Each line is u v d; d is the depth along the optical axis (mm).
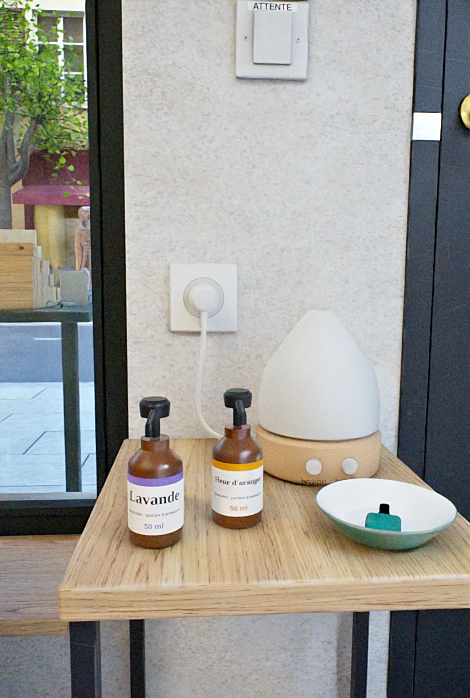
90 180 801
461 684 806
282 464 563
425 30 687
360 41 689
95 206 806
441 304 736
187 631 767
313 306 725
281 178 703
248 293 717
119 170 808
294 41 675
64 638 756
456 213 723
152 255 703
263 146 696
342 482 500
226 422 736
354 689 753
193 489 547
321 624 780
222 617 768
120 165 807
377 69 695
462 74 703
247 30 670
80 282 1247
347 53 690
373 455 571
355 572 395
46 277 1188
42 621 647
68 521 866
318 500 460
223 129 691
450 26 695
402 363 738
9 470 2440
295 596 385
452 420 757
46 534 866
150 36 672
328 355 557
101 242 820
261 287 717
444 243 727
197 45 677
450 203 721
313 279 721
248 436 465
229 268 703
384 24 689
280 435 571
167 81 679
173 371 723
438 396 751
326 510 449
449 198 720
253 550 426
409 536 404
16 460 2571
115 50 788
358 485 502
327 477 550
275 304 721
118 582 380
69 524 866
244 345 725
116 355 840
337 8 683
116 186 810
